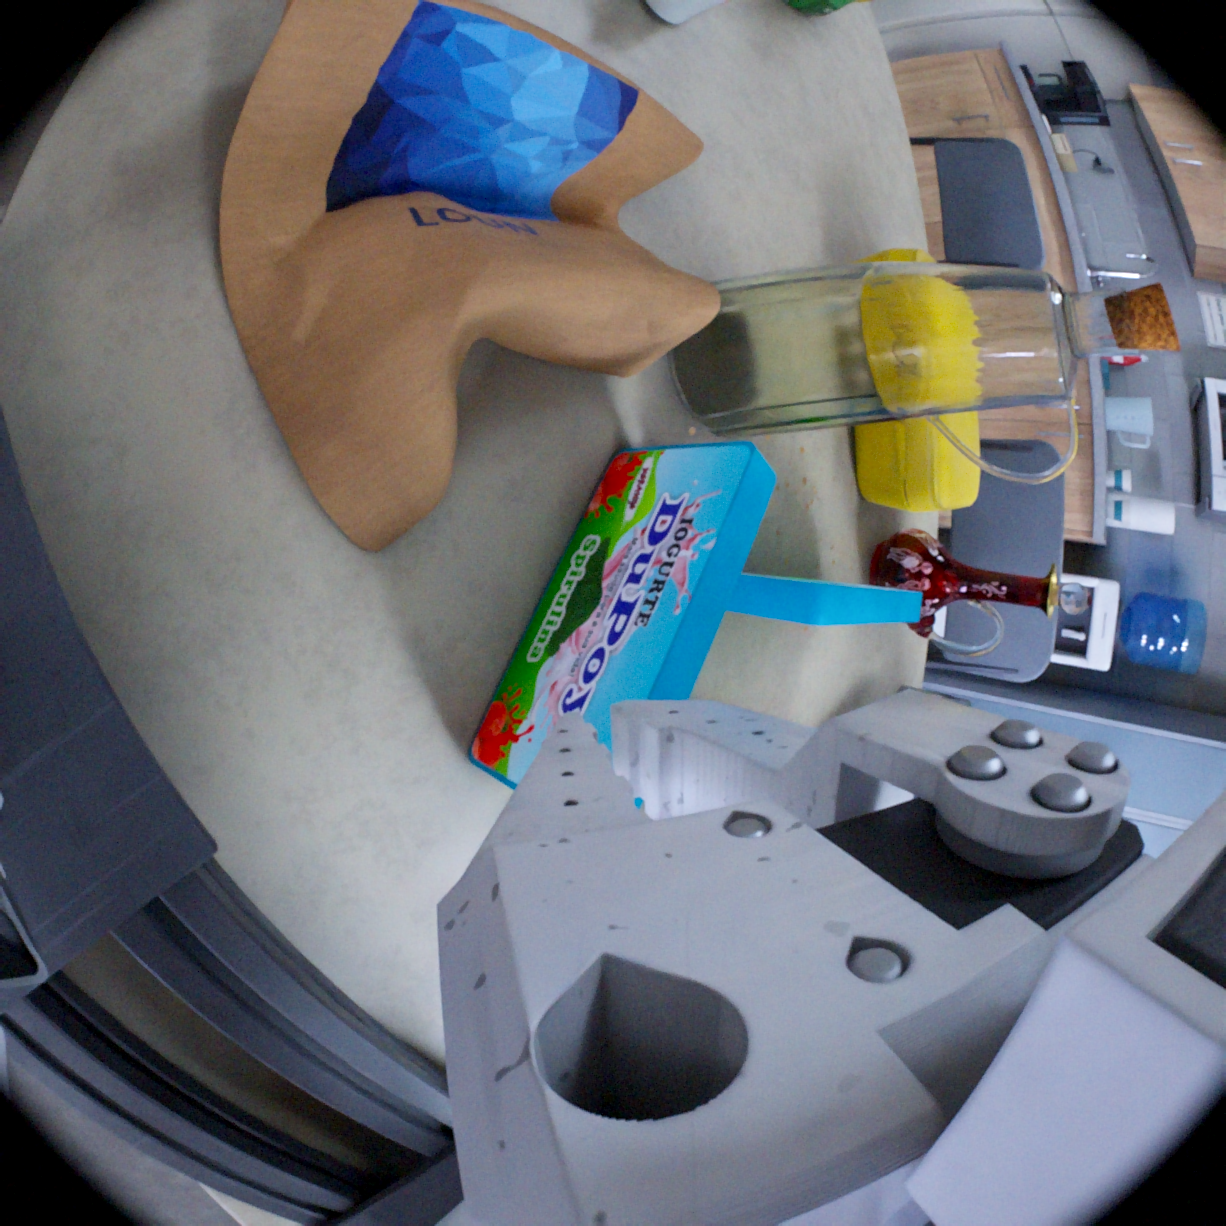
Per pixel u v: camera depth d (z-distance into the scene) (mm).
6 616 88
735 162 305
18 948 54
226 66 113
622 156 200
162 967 123
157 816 121
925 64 1451
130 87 88
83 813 105
